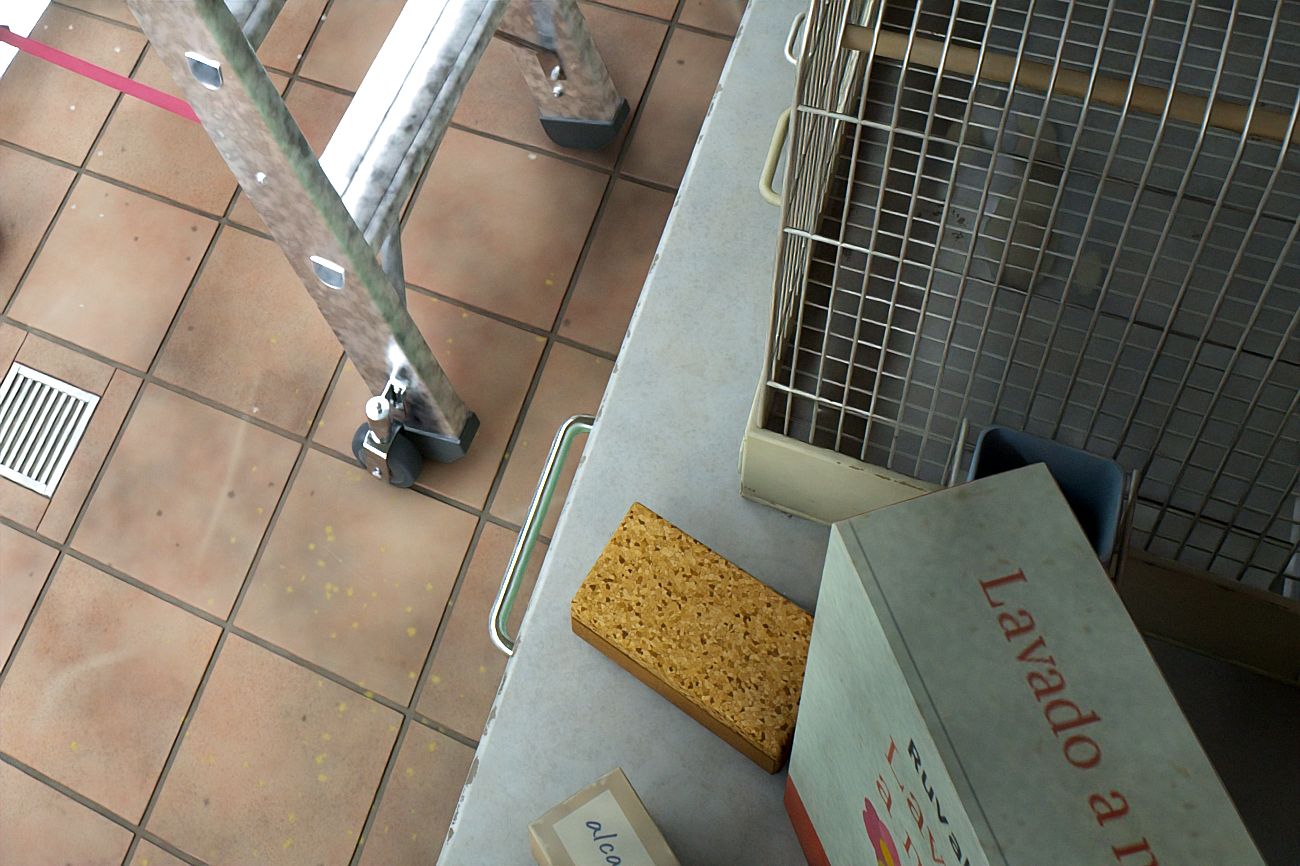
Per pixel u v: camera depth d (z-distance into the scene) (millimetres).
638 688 869
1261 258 873
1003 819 564
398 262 1769
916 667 594
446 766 1708
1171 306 870
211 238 2098
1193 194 898
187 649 1833
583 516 921
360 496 1877
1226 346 672
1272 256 900
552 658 886
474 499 1845
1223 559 830
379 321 1719
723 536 899
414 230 2036
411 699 1752
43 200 2189
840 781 715
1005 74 757
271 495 1902
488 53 2144
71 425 2008
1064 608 594
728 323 959
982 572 605
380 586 1819
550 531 1807
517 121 2081
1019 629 594
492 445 1872
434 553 1824
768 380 827
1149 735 568
